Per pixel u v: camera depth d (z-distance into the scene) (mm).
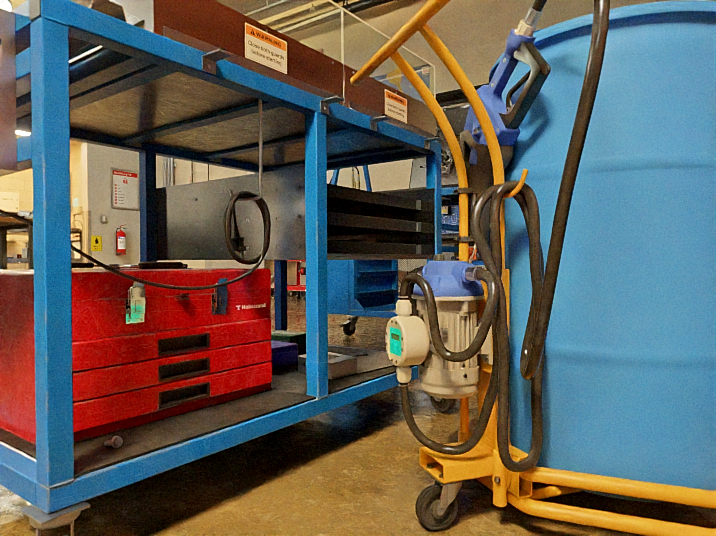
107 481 812
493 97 976
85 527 964
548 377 928
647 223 841
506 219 1011
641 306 843
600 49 613
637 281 845
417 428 928
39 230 746
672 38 844
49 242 743
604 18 612
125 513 1017
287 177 1318
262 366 1244
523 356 906
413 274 892
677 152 832
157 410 1025
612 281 859
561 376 910
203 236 1521
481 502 1055
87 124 1405
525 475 893
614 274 858
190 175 8696
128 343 977
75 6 771
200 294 1123
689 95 835
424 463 995
